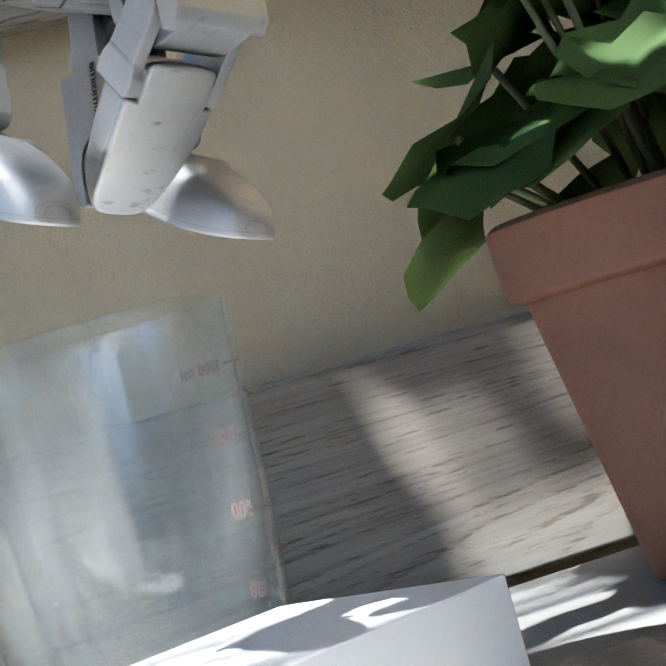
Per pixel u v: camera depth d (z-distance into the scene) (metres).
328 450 0.803
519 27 0.713
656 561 0.689
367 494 0.805
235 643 0.530
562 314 0.672
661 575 0.691
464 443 0.818
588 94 0.607
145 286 0.823
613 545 0.834
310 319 0.841
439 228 0.706
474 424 0.820
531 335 0.830
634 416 0.662
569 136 0.643
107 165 0.440
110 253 0.821
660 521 0.673
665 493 0.665
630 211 0.632
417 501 0.810
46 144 0.818
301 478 0.799
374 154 0.854
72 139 0.497
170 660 0.534
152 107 0.434
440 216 0.708
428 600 0.507
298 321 0.839
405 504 0.809
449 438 0.816
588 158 0.880
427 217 0.701
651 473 0.666
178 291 0.827
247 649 0.510
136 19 0.427
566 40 0.638
